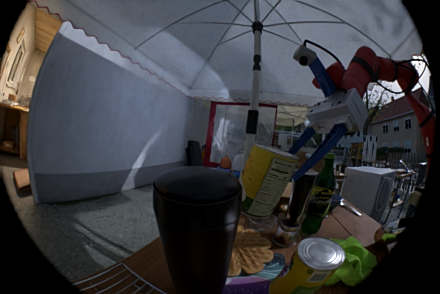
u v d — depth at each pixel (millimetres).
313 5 713
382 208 453
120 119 1563
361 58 154
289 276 66
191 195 73
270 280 93
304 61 195
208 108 4098
